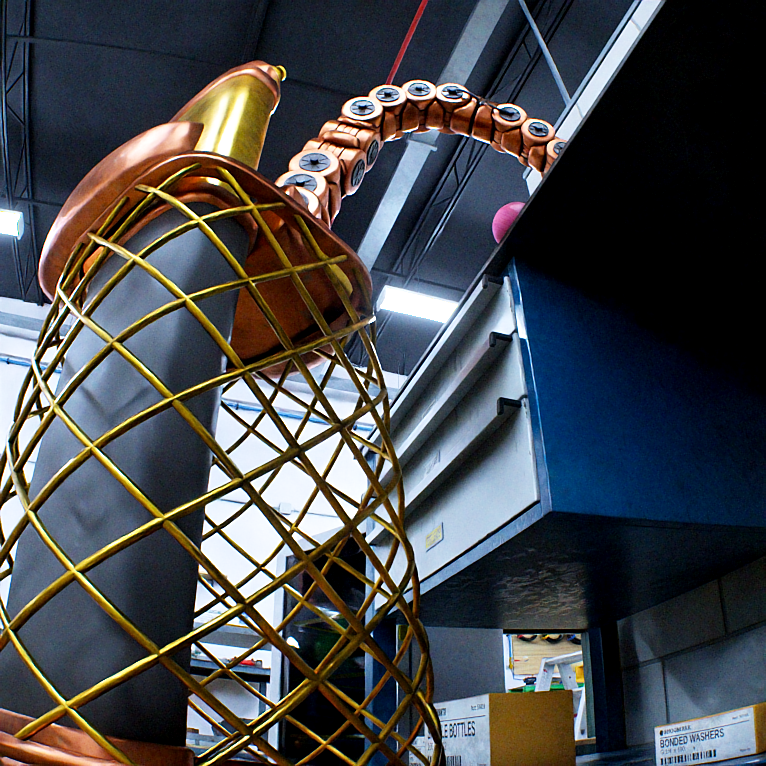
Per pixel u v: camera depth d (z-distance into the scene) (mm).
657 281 935
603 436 765
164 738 423
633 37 1718
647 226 839
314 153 1124
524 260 897
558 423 750
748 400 926
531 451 742
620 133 710
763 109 650
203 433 524
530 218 837
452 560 889
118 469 478
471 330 981
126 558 475
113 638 436
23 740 355
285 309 924
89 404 593
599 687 1255
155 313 562
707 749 412
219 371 639
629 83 648
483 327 940
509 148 1243
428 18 3885
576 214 828
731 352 979
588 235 860
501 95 4453
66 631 445
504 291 892
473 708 814
